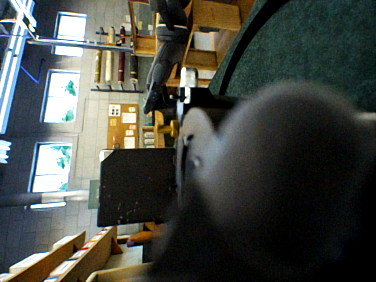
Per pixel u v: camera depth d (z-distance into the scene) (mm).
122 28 3958
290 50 137
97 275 406
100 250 1069
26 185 2989
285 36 142
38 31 3802
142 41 1895
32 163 3096
